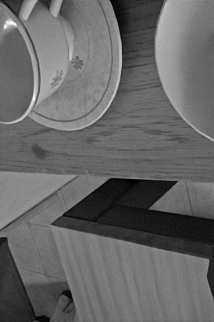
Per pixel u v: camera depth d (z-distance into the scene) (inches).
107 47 11.79
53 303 91.45
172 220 14.41
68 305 81.59
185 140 12.31
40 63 10.77
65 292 82.69
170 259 13.03
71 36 12.60
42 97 11.59
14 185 43.22
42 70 10.90
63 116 13.91
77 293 16.82
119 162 14.17
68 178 52.85
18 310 102.44
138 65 12.14
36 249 86.12
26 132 16.28
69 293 82.94
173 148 12.68
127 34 11.92
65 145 15.33
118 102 13.12
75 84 13.52
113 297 15.55
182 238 13.40
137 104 12.74
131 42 11.95
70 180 53.48
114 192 17.05
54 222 15.89
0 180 40.59
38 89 10.99
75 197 72.05
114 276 14.99
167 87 8.69
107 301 15.88
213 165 12.13
